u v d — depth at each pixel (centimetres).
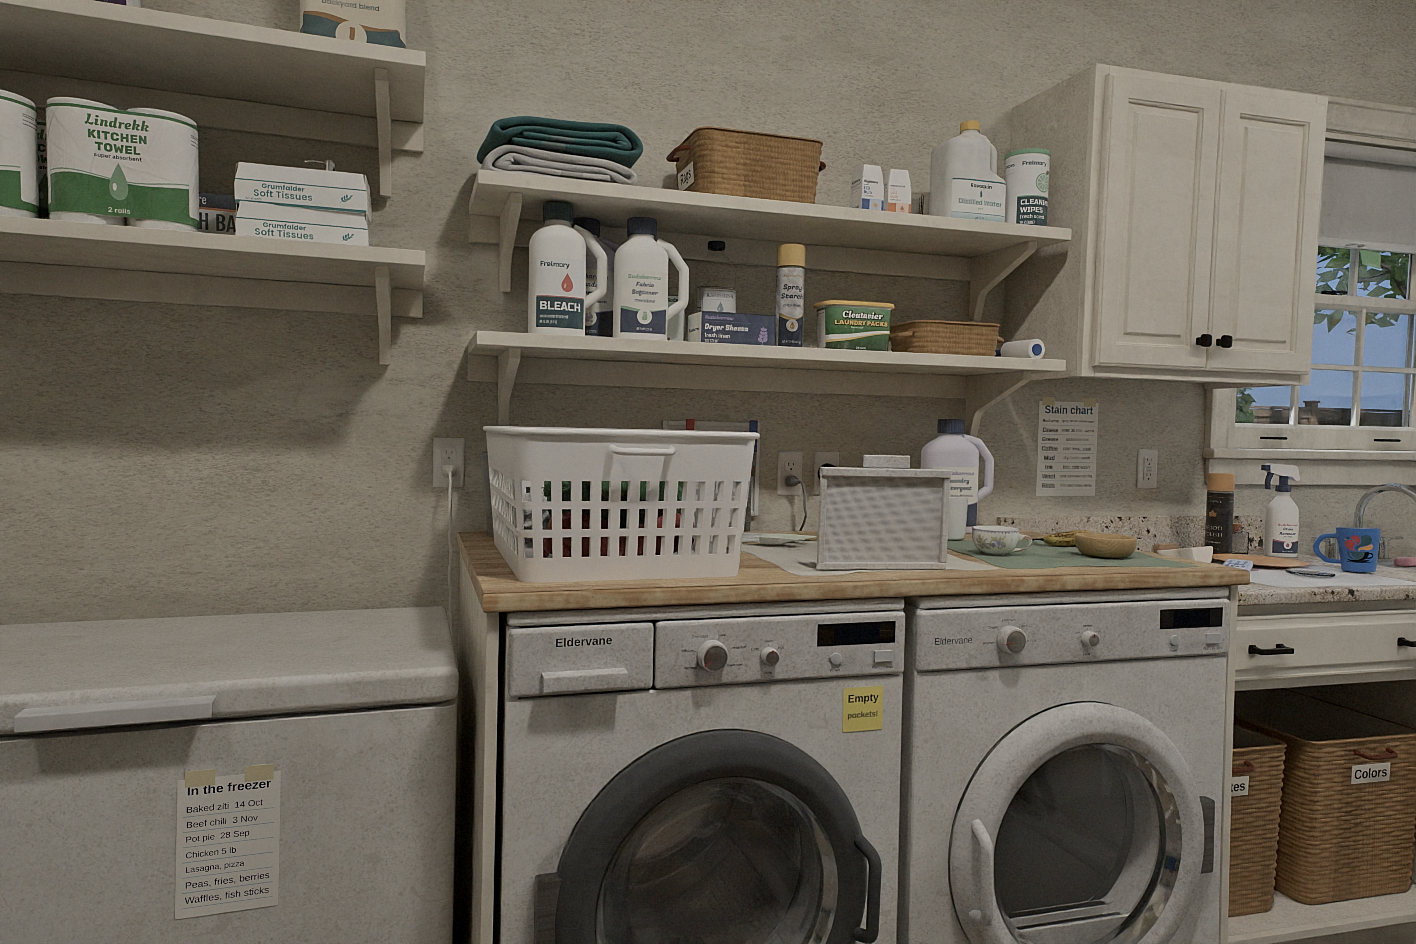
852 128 240.6
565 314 194.8
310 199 175.4
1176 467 276.8
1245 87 237.3
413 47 207.8
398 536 211.3
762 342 208.5
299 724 145.3
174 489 197.4
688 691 149.3
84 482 192.6
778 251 212.2
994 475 258.2
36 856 135.8
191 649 161.1
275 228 173.8
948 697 164.0
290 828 145.6
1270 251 239.7
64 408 191.0
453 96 210.7
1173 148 229.3
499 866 145.7
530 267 196.1
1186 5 270.0
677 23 225.5
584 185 190.3
